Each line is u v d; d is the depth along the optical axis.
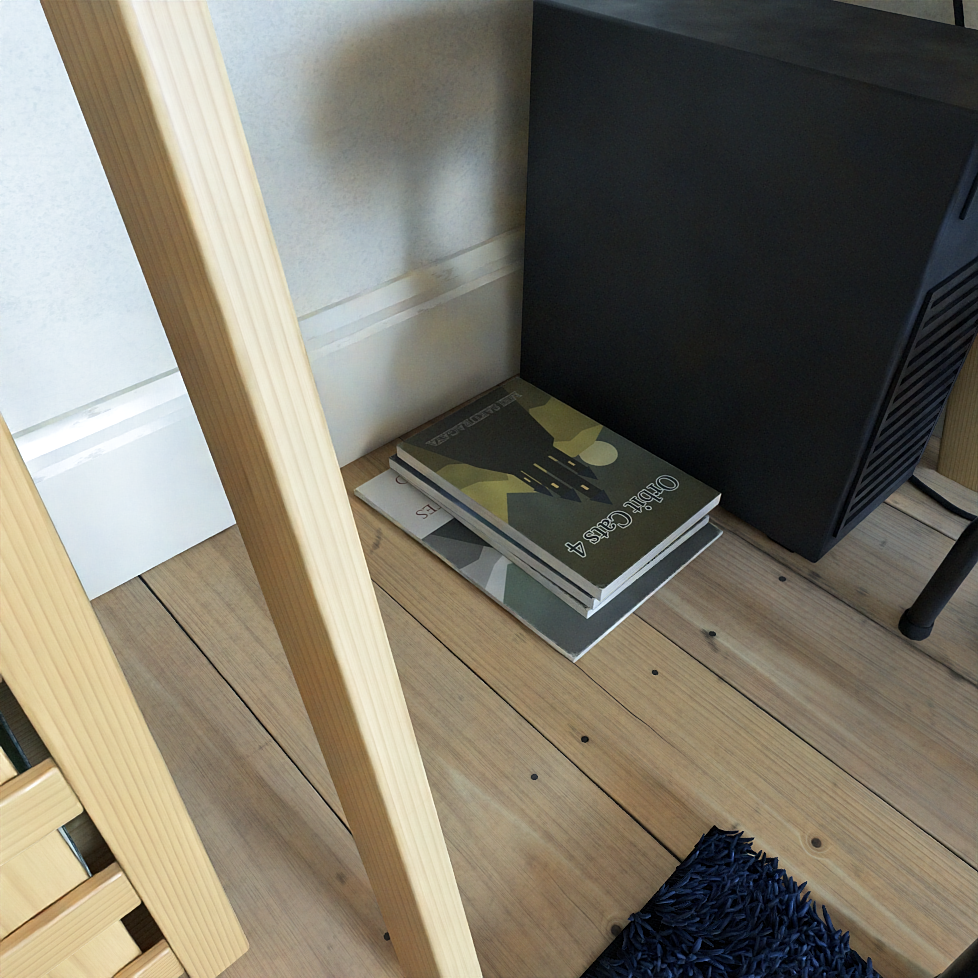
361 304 0.796
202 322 0.269
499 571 0.759
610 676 0.690
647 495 0.781
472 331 0.910
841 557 0.791
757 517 0.789
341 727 0.369
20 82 0.532
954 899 0.563
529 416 0.868
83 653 0.324
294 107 0.664
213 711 0.663
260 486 0.301
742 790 0.618
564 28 0.700
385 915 0.484
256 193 0.248
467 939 0.451
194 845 0.437
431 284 0.841
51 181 0.572
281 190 0.692
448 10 0.716
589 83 0.707
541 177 0.796
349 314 0.790
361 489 0.837
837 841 0.591
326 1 0.640
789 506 0.754
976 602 0.752
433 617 0.734
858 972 0.514
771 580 0.769
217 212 0.242
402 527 0.804
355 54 0.677
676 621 0.733
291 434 0.281
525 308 0.900
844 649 0.713
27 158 0.555
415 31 0.704
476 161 0.820
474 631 0.723
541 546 0.731
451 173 0.806
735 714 0.665
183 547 0.784
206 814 0.601
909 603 0.750
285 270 0.733
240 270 0.252
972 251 0.618
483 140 0.813
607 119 0.710
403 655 0.704
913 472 0.881
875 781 0.625
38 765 0.349
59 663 0.319
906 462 0.792
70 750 0.345
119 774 0.372
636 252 0.752
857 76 0.558
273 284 0.260
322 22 0.645
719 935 0.530
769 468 0.751
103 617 0.731
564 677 0.689
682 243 0.710
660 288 0.750
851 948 0.540
